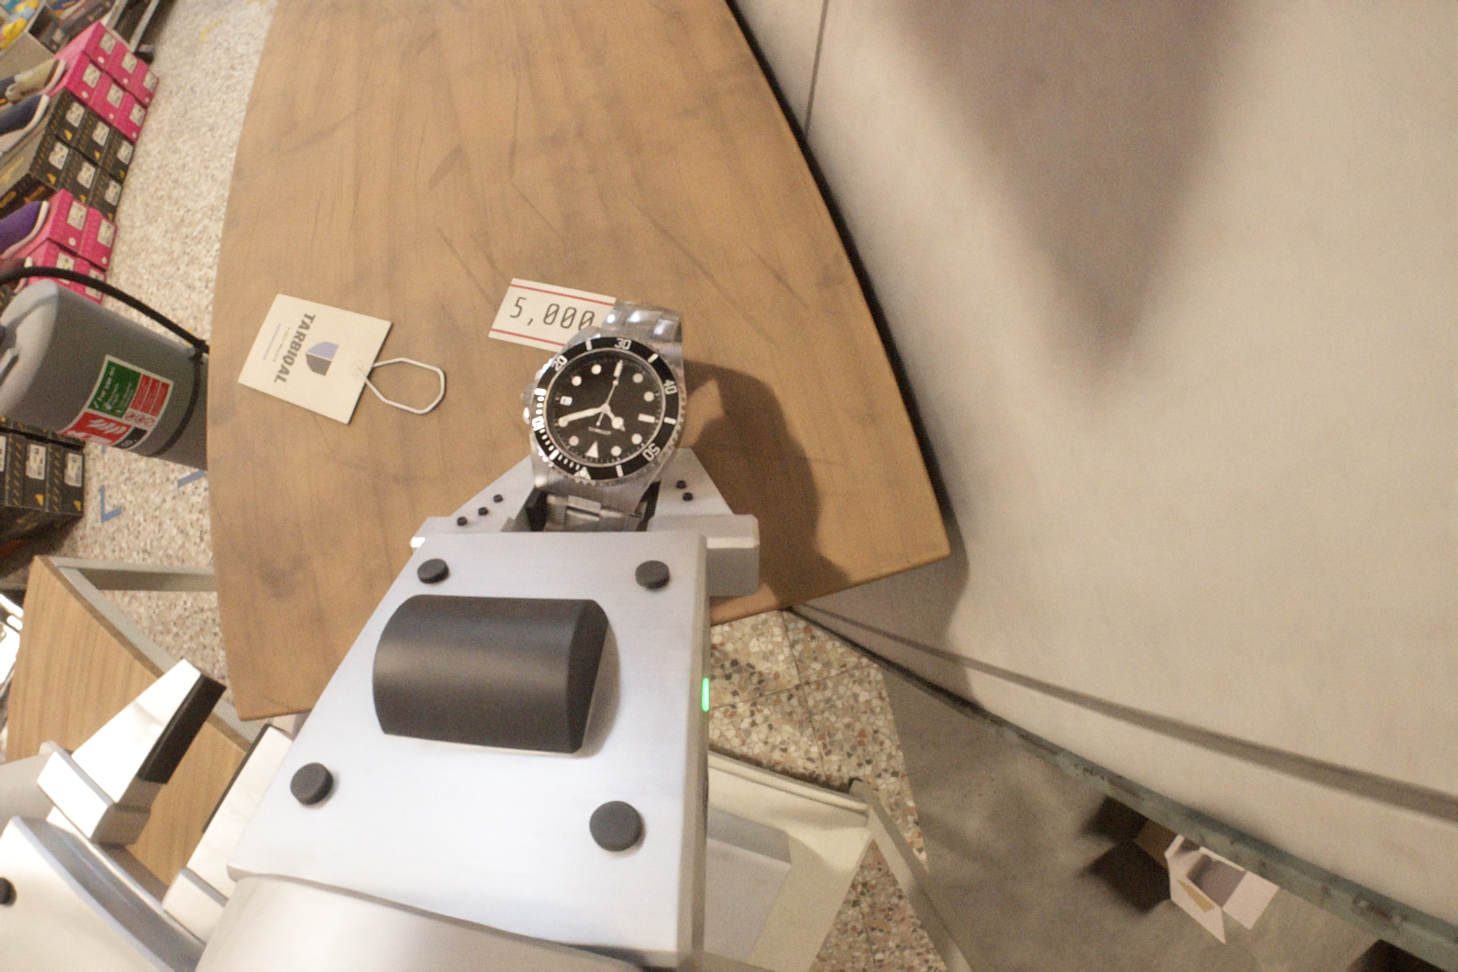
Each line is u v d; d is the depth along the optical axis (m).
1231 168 0.055
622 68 0.217
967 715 0.215
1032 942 0.785
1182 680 0.091
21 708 0.309
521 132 0.212
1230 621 0.077
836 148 0.199
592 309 0.194
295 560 0.183
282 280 0.205
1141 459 0.095
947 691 0.245
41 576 0.332
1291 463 0.060
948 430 0.184
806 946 0.680
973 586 0.194
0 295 0.758
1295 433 0.058
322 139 0.220
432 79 0.223
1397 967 0.619
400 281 0.201
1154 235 0.075
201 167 1.173
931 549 0.177
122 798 0.076
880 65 0.142
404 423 0.191
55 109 0.870
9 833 0.054
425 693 0.065
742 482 0.183
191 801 0.296
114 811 0.073
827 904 0.692
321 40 0.237
